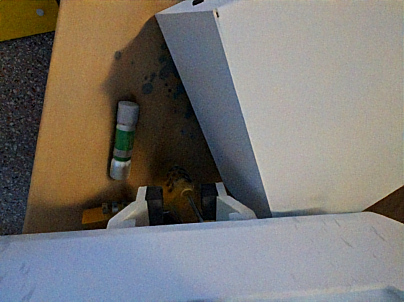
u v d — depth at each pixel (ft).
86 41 0.476
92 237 0.355
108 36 0.485
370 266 0.309
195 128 0.637
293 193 0.418
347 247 0.336
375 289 0.291
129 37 0.498
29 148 2.829
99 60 0.497
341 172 0.439
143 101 0.562
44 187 0.567
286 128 0.352
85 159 0.573
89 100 0.522
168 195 0.567
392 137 0.447
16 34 2.330
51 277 0.299
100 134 0.560
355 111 0.386
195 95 0.505
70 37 0.464
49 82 0.485
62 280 0.296
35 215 0.588
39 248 0.338
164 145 0.627
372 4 0.313
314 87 0.338
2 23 2.263
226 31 0.265
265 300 0.281
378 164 0.468
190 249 0.335
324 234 0.356
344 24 0.312
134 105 0.526
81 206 0.620
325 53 0.321
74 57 0.480
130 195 0.655
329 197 0.459
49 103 0.499
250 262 0.316
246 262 0.316
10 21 2.277
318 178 0.424
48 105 0.500
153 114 0.583
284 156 0.374
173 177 0.581
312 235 0.355
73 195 0.600
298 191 0.421
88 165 0.581
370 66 0.357
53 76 0.482
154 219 0.502
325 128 0.379
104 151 0.580
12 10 2.249
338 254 0.326
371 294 0.286
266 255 0.325
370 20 0.323
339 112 0.375
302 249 0.333
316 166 0.409
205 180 0.720
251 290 0.283
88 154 0.570
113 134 0.570
